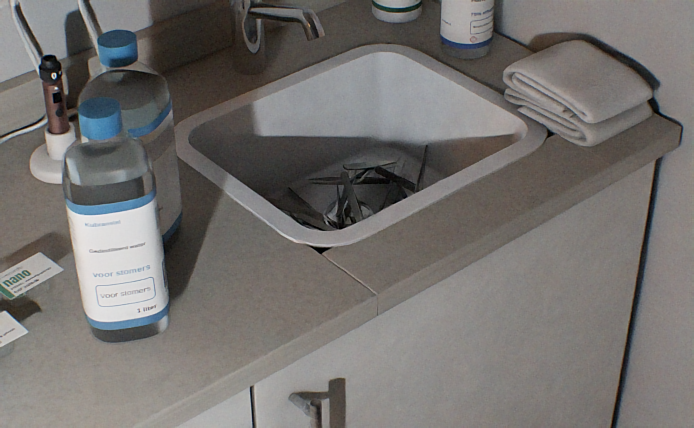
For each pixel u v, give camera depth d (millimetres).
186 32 1653
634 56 1571
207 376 1197
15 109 1534
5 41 1508
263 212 1401
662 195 1629
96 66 1584
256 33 1618
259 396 1262
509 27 1729
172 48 1650
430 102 1668
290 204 1603
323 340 1268
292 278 1314
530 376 1603
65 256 1347
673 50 1517
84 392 1180
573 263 1541
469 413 1546
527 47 1718
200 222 1394
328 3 1795
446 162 1677
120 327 1216
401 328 1367
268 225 1388
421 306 1372
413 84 1684
